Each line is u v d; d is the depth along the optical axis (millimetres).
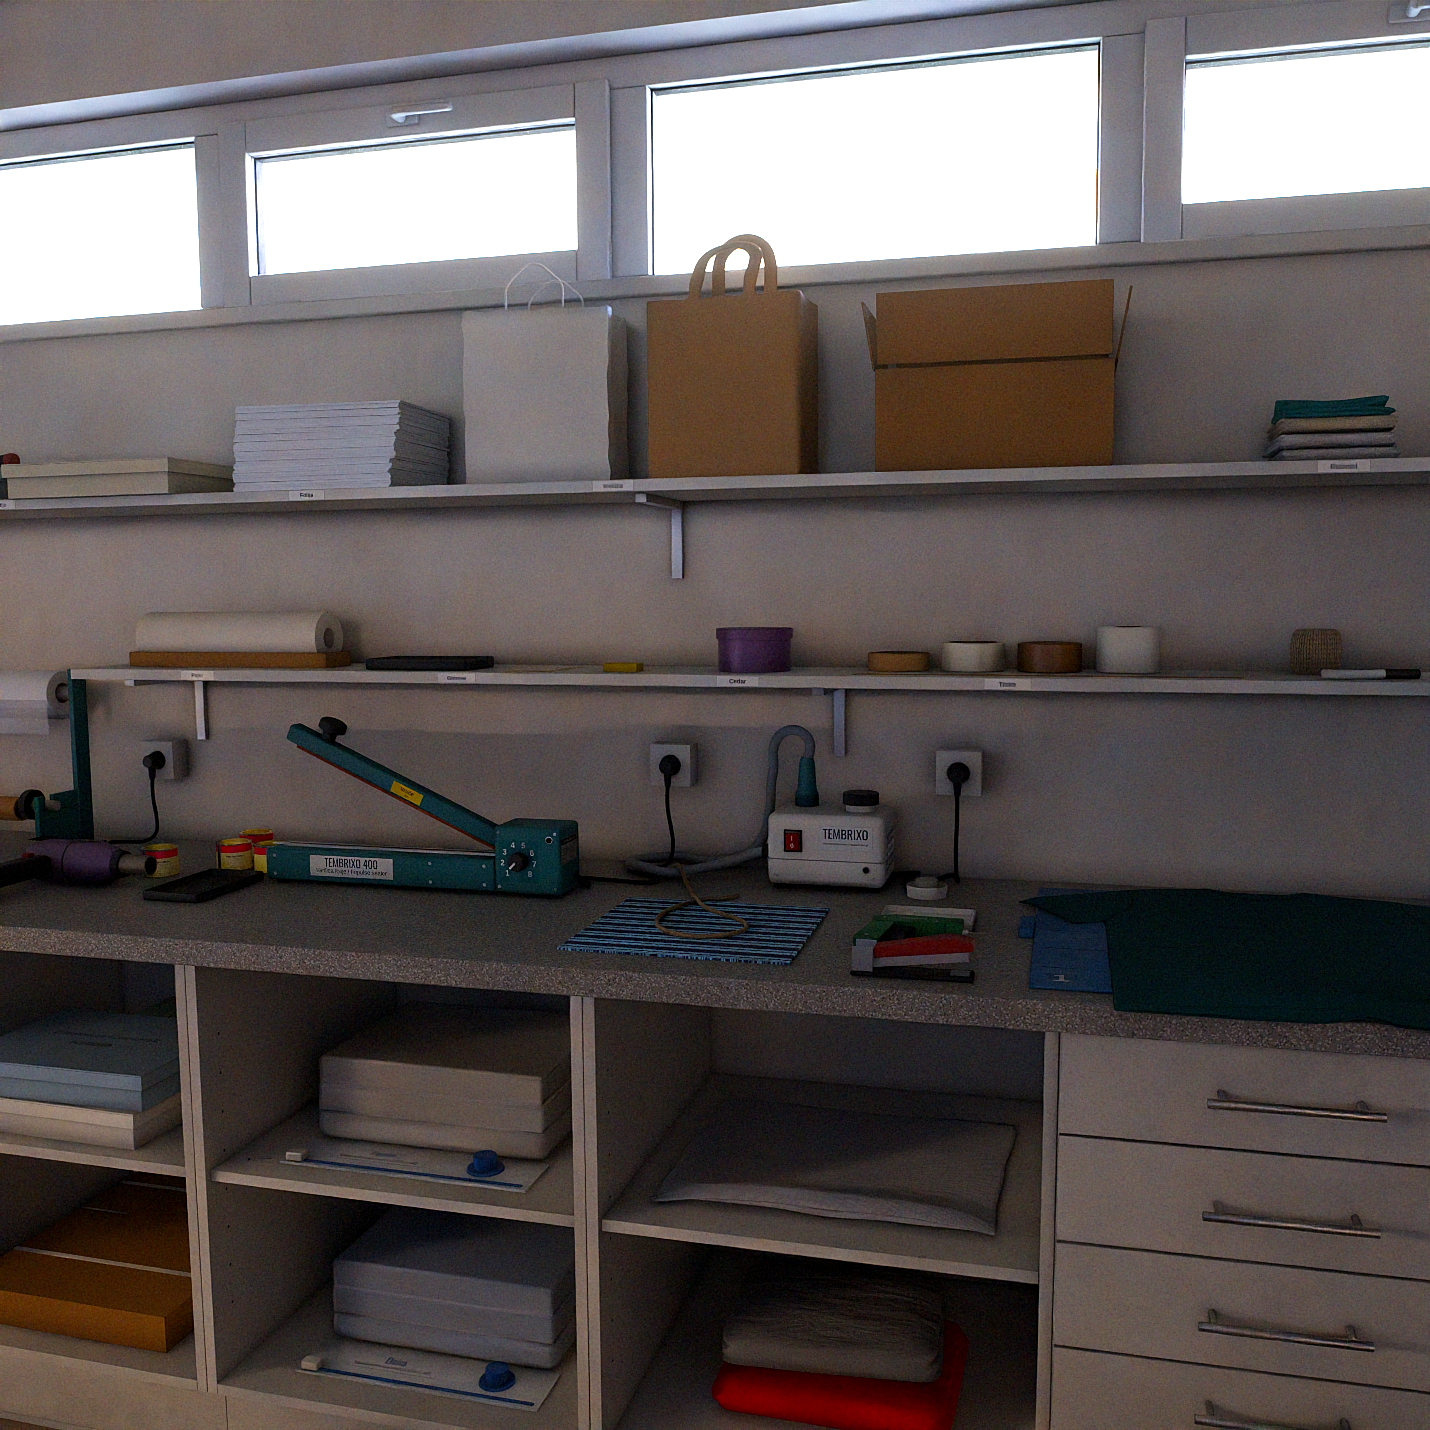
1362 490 2133
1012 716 2313
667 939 1929
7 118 2768
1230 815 2236
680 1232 1875
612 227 2512
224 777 2737
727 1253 2512
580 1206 1899
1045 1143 1716
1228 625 2207
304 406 2334
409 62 2506
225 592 2693
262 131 2656
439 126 2558
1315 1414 1642
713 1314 2298
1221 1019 1586
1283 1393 1650
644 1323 2116
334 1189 2017
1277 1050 1611
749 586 2411
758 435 2187
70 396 2743
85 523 2764
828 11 2298
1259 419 2163
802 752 2416
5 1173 2510
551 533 2499
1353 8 2135
